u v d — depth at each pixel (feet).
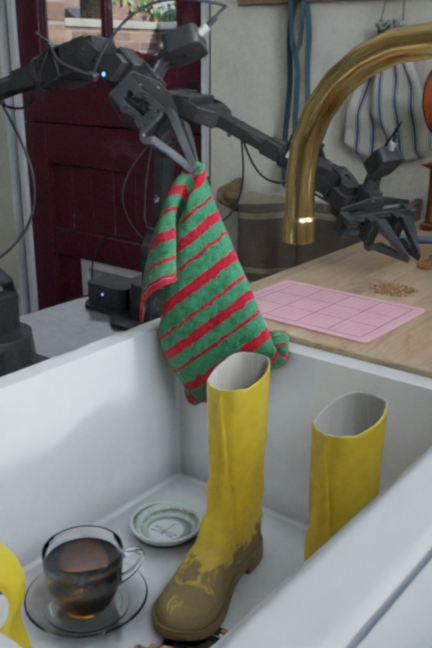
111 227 8.589
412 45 1.633
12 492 2.987
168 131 3.199
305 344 3.270
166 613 2.711
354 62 1.722
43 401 3.022
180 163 3.082
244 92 6.808
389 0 5.798
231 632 0.661
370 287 3.972
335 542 0.781
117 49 3.164
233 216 7.239
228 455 2.847
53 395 3.058
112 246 8.560
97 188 8.566
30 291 9.603
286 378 3.257
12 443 2.939
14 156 9.122
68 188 8.863
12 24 8.546
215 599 2.796
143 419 3.526
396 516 0.821
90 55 3.191
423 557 0.765
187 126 3.193
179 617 2.695
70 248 9.011
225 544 2.903
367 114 5.906
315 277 4.150
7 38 8.717
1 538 2.988
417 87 5.602
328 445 2.450
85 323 5.121
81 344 4.749
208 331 3.196
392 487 0.882
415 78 5.594
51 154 8.792
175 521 3.384
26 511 3.064
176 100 4.507
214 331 3.186
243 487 2.917
